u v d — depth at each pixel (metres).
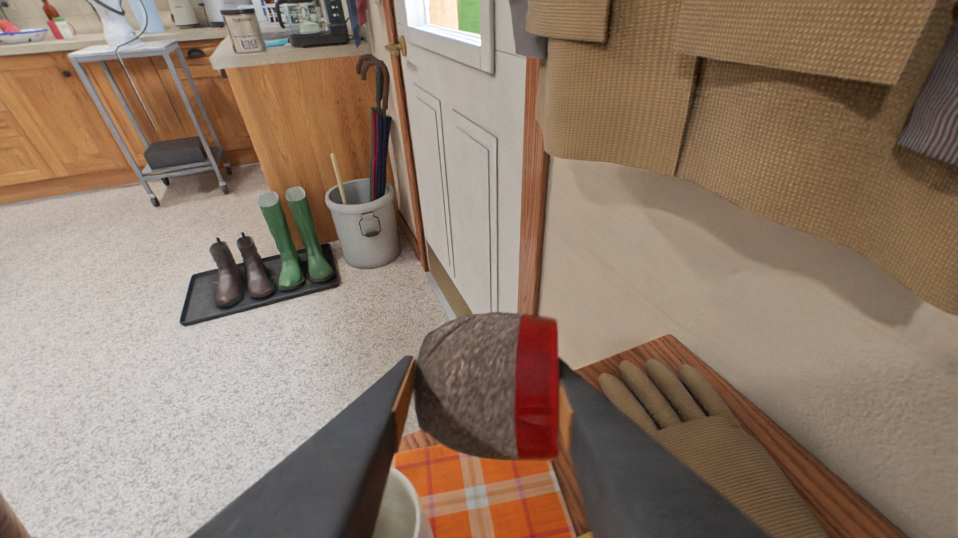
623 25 0.311
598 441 0.122
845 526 0.310
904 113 0.191
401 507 0.313
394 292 1.819
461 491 0.339
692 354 0.454
